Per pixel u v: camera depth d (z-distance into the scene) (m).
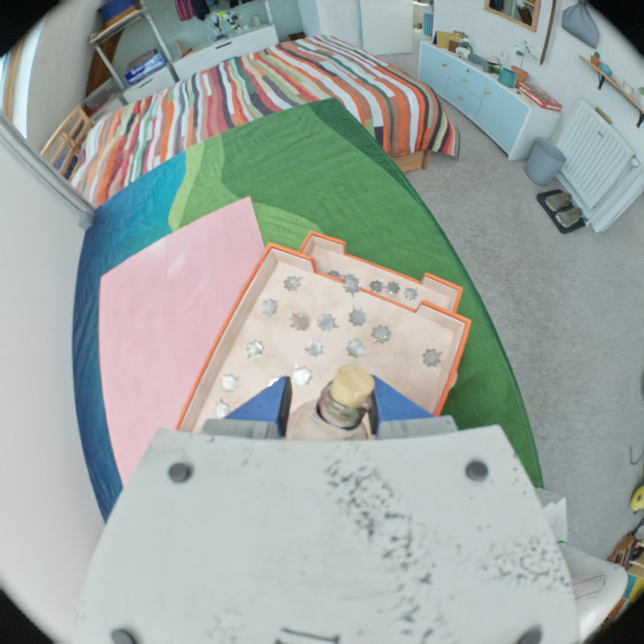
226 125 0.875
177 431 0.068
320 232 0.441
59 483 0.272
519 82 0.865
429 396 0.259
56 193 0.421
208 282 0.439
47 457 0.274
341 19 1.465
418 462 0.059
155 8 0.840
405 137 1.000
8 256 0.268
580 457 0.784
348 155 0.491
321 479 0.057
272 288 0.312
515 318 1.032
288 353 0.288
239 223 0.468
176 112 1.006
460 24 0.961
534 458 0.295
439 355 0.268
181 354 0.408
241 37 1.510
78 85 1.059
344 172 0.477
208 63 1.678
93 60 1.006
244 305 0.288
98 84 1.370
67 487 0.287
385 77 0.880
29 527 0.136
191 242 0.471
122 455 0.368
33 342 0.331
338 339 0.287
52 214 0.419
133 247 0.498
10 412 0.220
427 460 0.060
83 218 0.534
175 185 0.537
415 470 0.057
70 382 0.418
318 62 0.989
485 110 1.213
